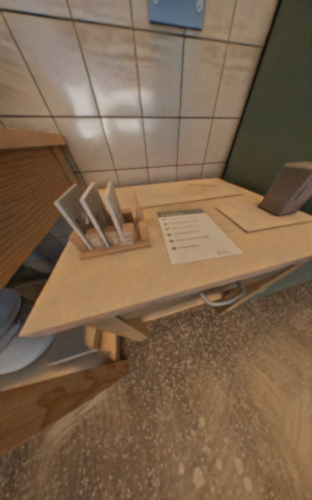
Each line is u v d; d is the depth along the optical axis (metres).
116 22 0.282
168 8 0.282
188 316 0.747
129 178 0.528
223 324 0.711
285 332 0.676
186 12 0.291
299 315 0.739
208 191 0.447
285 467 0.401
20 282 0.811
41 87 0.316
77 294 0.161
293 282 0.637
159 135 0.449
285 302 0.798
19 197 0.218
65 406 0.214
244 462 0.408
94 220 0.172
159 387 0.536
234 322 0.718
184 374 0.564
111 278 0.179
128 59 0.320
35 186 0.259
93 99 0.352
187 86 0.381
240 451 0.423
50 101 0.335
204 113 0.438
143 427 0.462
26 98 0.322
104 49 0.302
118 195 0.448
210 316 0.744
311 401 0.499
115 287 0.168
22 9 0.248
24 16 0.253
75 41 0.285
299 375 0.554
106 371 0.374
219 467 0.403
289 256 0.205
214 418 0.474
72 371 0.444
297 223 0.276
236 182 0.548
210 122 0.461
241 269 0.186
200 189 0.466
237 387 0.531
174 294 0.163
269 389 0.525
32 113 0.342
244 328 0.694
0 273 0.167
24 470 0.406
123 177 0.519
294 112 0.324
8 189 0.202
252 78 0.406
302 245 0.224
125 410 0.492
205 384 0.539
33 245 0.226
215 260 0.201
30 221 0.230
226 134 0.504
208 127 0.471
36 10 0.252
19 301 0.401
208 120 0.455
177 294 0.167
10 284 0.800
